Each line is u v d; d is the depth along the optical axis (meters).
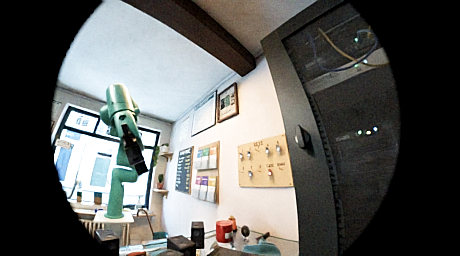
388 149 0.163
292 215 0.509
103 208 1.221
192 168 1.357
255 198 0.691
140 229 1.461
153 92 1.554
